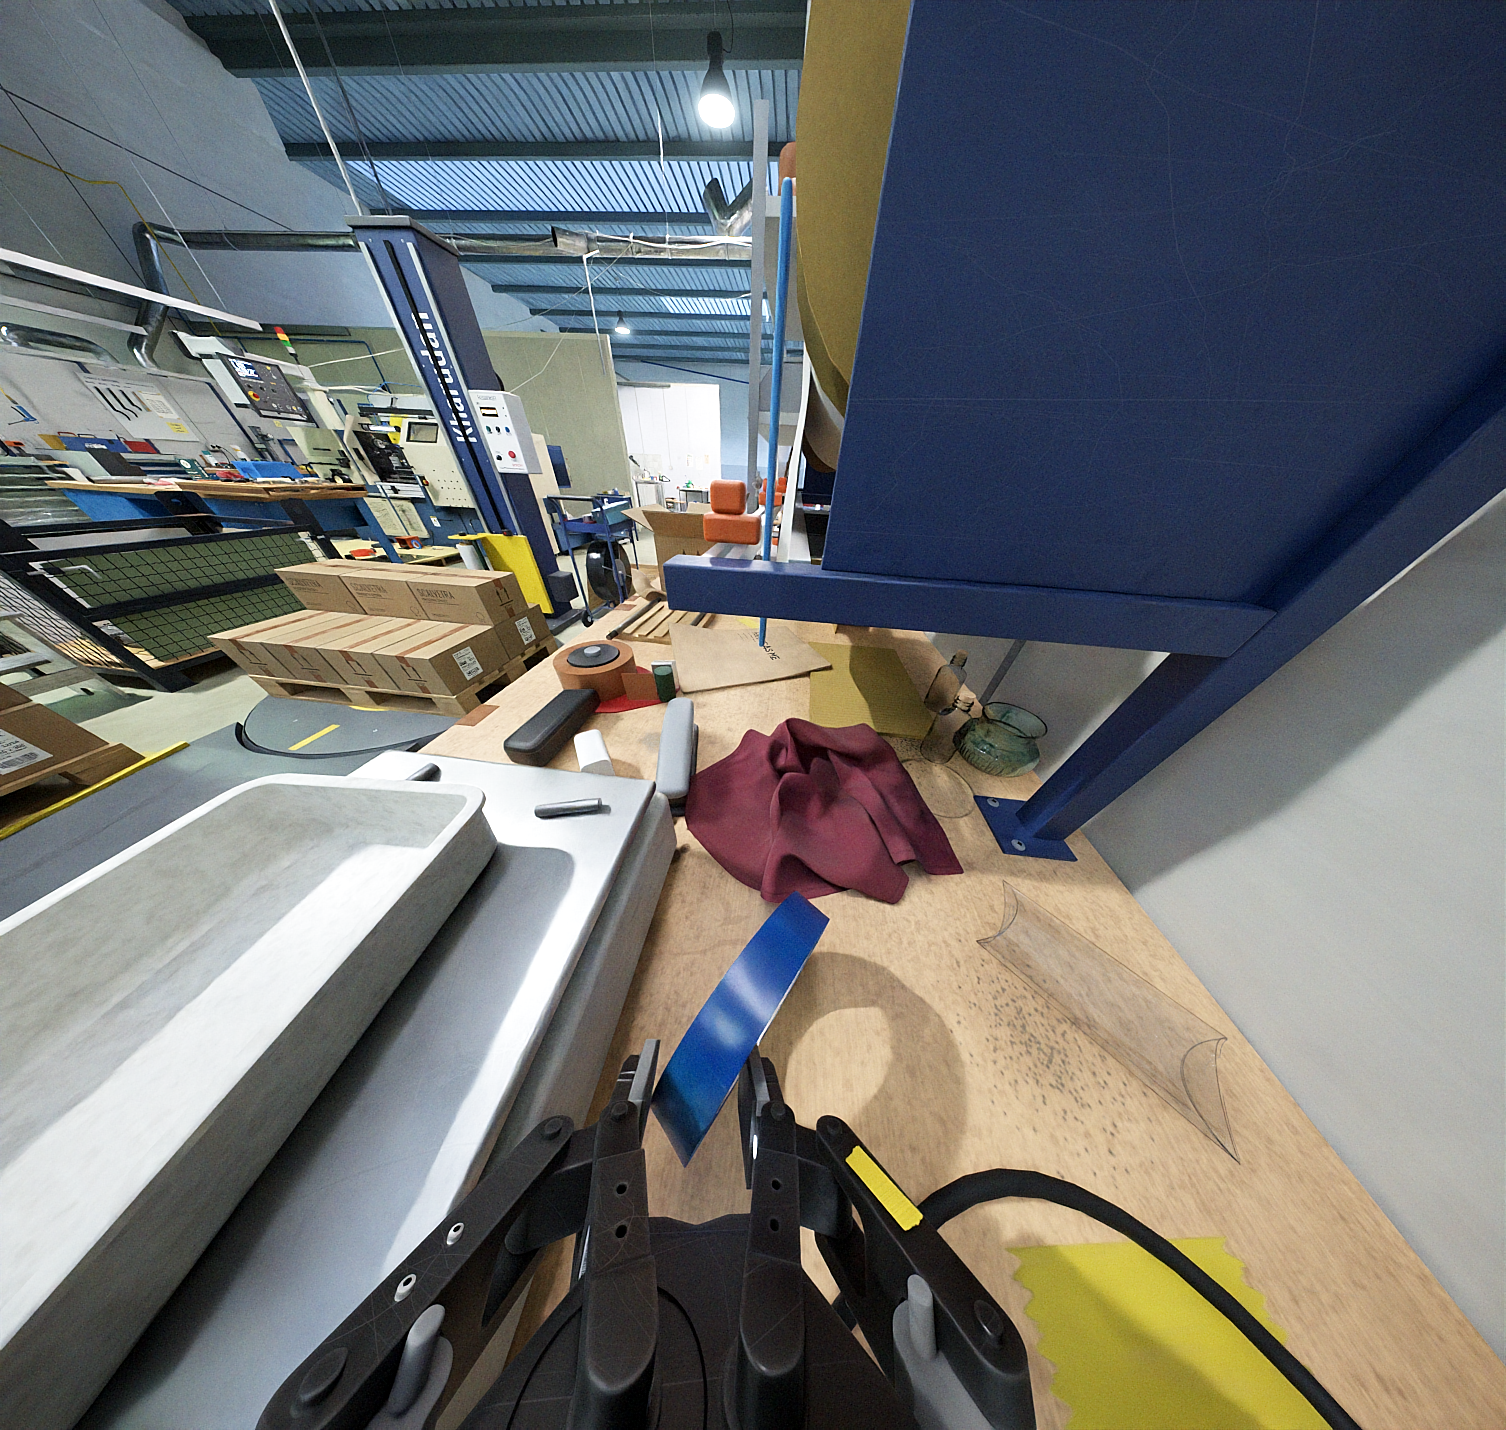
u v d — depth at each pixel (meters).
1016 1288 0.139
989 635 0.196
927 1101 0.181
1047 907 0.270
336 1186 0.097
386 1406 0.051
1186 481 0.152
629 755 0.390
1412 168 0.100
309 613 1.761
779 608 0.199
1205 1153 0.170
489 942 0.149
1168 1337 0.132
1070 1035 0.206
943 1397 0.058
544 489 4.401
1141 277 0.118
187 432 4.348
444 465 3.829
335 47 5.516
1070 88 0.098
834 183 0.124
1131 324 0.125
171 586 1.790
